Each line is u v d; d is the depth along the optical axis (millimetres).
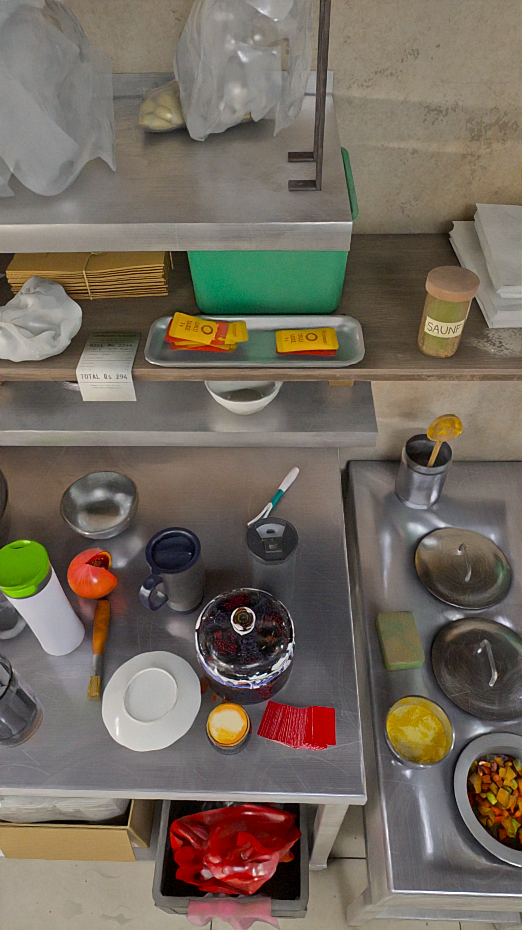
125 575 1073
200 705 914
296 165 631
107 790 838
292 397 799
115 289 808
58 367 719
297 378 714
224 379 718
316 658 960
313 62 761
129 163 645
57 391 818
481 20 723
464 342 735
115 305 807
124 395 732
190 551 927
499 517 1216
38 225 555
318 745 868
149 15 728
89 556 1010
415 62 758
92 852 1276
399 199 891
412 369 702
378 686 987
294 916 1259
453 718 950
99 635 971
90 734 888
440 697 973
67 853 1283
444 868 816
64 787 841
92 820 1260
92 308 804
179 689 874
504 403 1196
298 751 866
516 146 830
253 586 981
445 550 1151
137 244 567
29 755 870
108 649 978
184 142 683
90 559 1006
